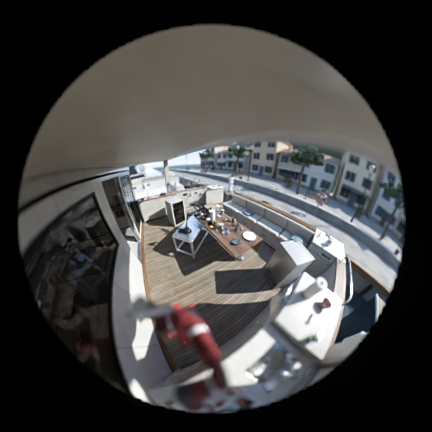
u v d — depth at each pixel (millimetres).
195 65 51
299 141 324
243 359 302
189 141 602
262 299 1337
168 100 136
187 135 453
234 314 1174
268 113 174
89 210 2195
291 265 1124
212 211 2129
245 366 252
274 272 1492
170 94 116
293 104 102
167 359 535
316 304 462
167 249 2357
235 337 764
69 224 1736
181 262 2057
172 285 1582
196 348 254
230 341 719
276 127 248
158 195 3448
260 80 70
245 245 1584
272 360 283
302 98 73
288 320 441
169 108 171
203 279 1737
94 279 1236
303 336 290
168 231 2988
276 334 418
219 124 308
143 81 60
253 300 1346
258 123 253
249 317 1106
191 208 4443
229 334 910
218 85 99
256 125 274
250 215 2970
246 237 1727
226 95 130
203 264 2041
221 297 1435
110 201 2602
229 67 54
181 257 2176
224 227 2023
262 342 391
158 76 60
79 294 542
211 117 248
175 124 287
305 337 276
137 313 293
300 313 455
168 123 268
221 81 88
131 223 2212
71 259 1343
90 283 1119
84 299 572
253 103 145
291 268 1113
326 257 1191
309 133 195
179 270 1880
